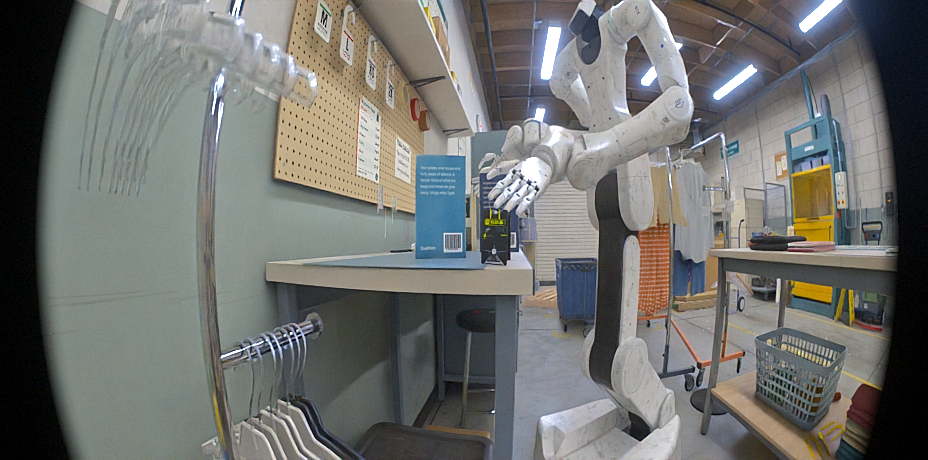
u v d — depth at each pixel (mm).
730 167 4893
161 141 279
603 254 868
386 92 1122
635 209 758
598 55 817
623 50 777
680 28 3102
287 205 660
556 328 3719
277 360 596
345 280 524
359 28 939
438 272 491
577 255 7263
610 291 831
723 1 2323
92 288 131
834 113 1351
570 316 3488
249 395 486
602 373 817
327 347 821
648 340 2836
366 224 1106
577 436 940
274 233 612
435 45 1240
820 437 327
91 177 127
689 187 2157
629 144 613
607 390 938
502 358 492
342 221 934
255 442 260
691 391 1619
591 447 934
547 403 1926
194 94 344
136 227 234
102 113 135
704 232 2141
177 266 328
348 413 906
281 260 636
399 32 1125
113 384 150
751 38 2605
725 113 4817
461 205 751
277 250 622
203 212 210
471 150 3862
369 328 1109
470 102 3894
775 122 3073
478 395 2113
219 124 223
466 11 3426
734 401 936
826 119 1364
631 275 796
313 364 743
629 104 6072
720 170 5342
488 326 1435
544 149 645
